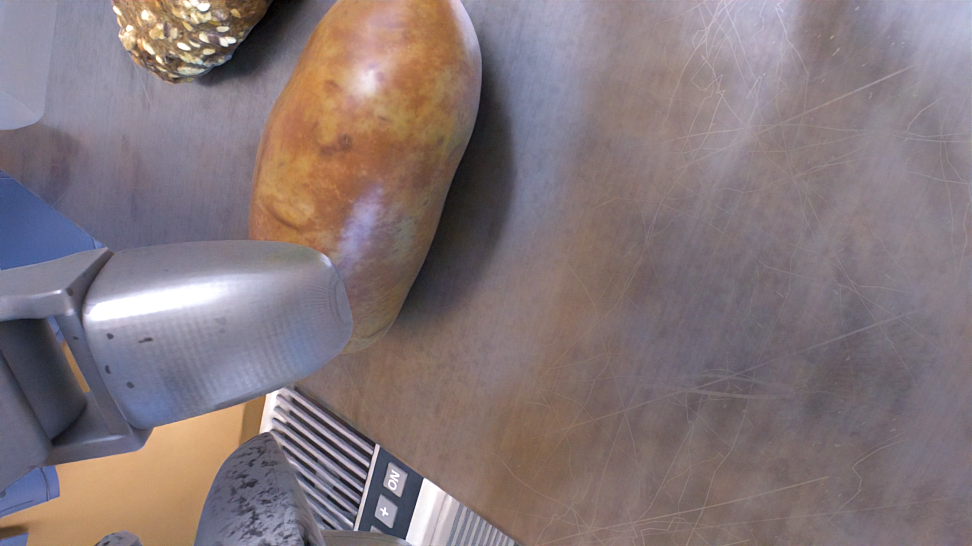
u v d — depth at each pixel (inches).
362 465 29.99
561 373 7.34
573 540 7.51
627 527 7.13
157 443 31.30
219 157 10.06
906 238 5.45
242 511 3.47
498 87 7.35
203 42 8.80
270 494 3.54
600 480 7.24
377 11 5.87
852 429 5.83
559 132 7.02
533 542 7.80
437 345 8.23
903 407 5.60
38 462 3.57
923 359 5.48
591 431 7.23
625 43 6.53
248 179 9.76
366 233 6.24
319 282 3.74
